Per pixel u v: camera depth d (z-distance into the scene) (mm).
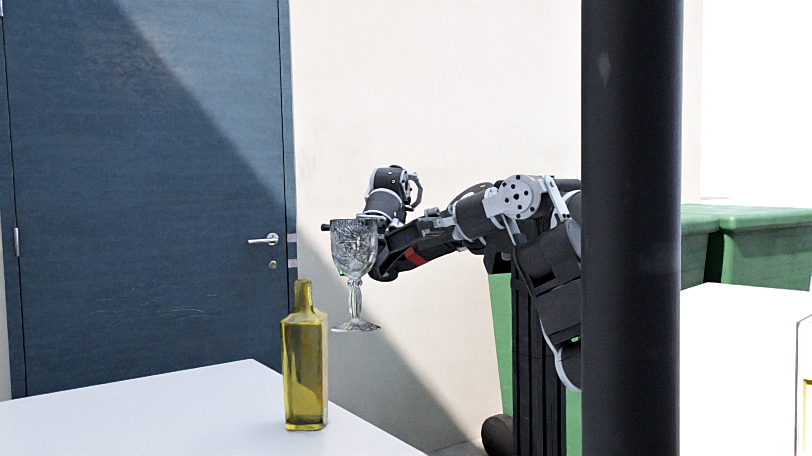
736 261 2943
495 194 944
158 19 2530
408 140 3099
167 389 1507
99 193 2460
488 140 3329
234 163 2701
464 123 3251
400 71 3059
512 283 1159
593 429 136
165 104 2558
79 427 1294
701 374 2012
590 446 138
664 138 128
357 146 2970
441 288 3234
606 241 131
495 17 3310
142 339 2561
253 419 1312
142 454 1162
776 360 1877
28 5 2320
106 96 2455
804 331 1827
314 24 2840
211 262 2675
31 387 2385
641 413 131
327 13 2867
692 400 2035
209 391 1486
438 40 3152
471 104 3266
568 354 870
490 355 3405
